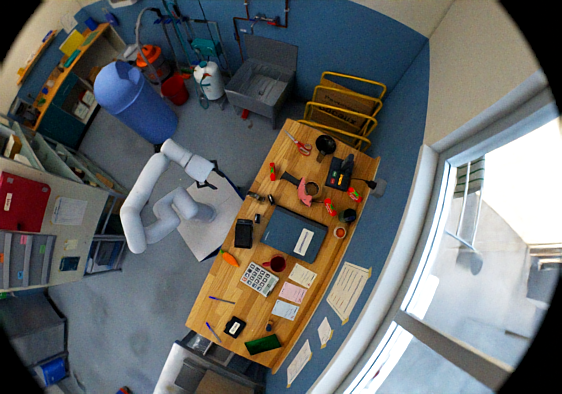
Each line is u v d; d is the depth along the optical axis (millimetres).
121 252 1792
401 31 803
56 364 1258
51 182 787
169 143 784
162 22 1429
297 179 1087
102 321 1747
